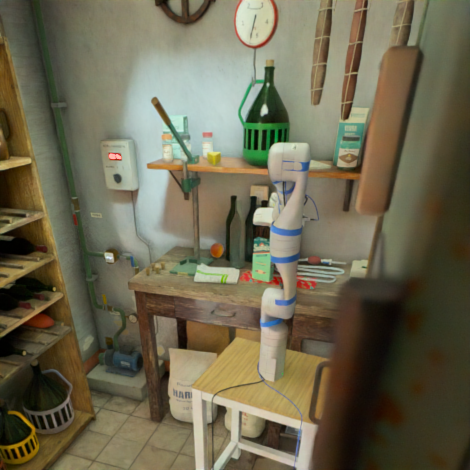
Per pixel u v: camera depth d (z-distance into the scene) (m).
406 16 1.176
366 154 0.256
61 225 2.363
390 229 0.117
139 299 2.003
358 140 1.590
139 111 2.001
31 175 1.697
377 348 0.060
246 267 2.054
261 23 1.298
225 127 1.917
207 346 2.383
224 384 1.537
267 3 1.267
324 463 0.076
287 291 1.335
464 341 0.058
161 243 2.355
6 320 1.768
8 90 1.532
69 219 2.416
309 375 1.576
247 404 1.463
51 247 1.866
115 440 2.345
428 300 0.057
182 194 2.158
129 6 1.779
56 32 1.928
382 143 0.247
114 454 2.258
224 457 2.038
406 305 0.059
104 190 2.290
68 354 2.223
